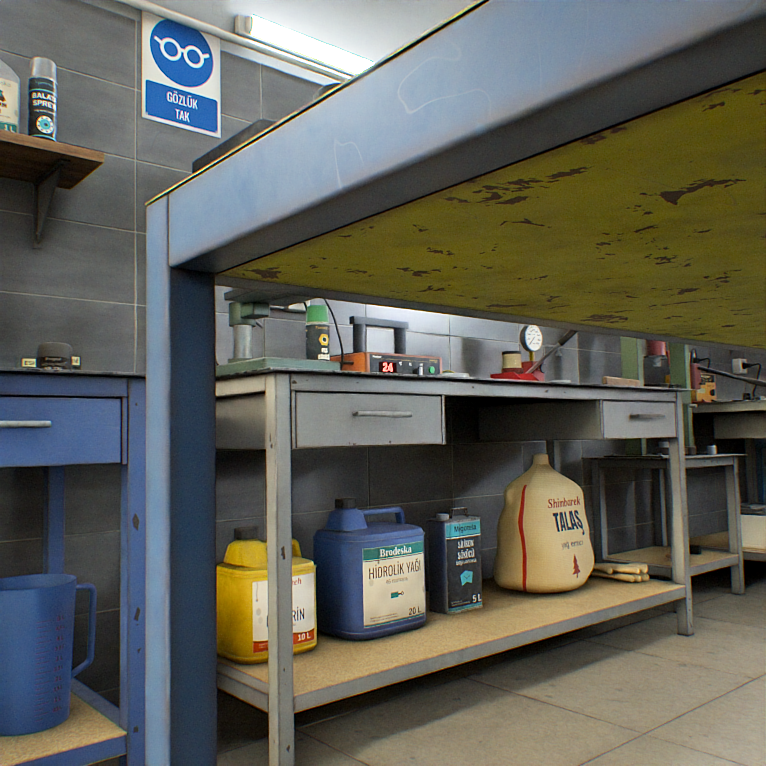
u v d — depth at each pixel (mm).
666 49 159
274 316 2417
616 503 3571
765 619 2902
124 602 1462
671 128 197
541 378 2943
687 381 3479
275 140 276
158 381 347
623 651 2515
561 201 257
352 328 2618
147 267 360
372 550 2059
